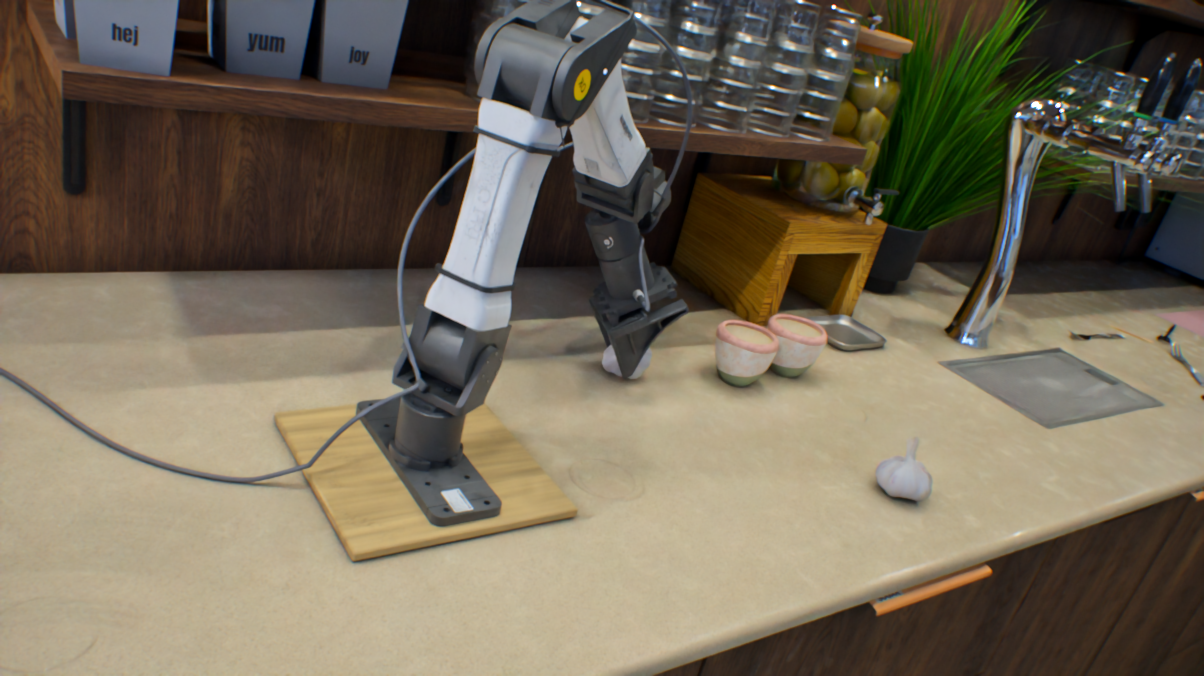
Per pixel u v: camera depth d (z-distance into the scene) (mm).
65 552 695
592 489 936
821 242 1443
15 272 1059
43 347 936
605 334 1187
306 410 924
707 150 1159
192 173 1113
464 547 808
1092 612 1413
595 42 774
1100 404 1502
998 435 1293
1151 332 1965
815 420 1200
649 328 1123
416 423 845
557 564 817
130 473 793
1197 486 1324
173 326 1034
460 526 815
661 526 906
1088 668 1556
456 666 684
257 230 1190
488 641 714
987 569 1030
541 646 723
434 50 1206
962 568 993
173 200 1116
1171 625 1733
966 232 2086
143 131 1062
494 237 806
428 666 678
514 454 940
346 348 1081
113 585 677
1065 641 1408
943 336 1623
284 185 1182
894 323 1625
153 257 1135
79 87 755
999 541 1032
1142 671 1781
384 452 884
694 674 829
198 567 713
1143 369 1720
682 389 1191
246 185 1156
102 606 658
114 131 1046
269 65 879
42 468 773
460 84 1063
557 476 943
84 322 998
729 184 1507
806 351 1265
